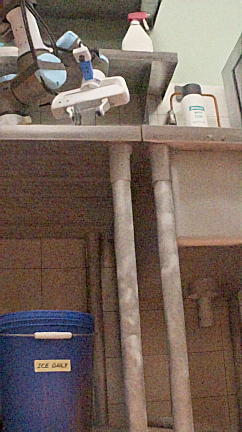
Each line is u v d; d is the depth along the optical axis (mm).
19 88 1268
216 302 1808
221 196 1205
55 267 1769
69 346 1142
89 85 1330
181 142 1200
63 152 1211
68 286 1753
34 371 1105
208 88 2130
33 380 1099
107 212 1589
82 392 1137
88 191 1432
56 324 1137
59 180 1353
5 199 1446
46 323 1137
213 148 1236
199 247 1178
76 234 1763
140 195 1414
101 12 2132
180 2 2286
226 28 2270
